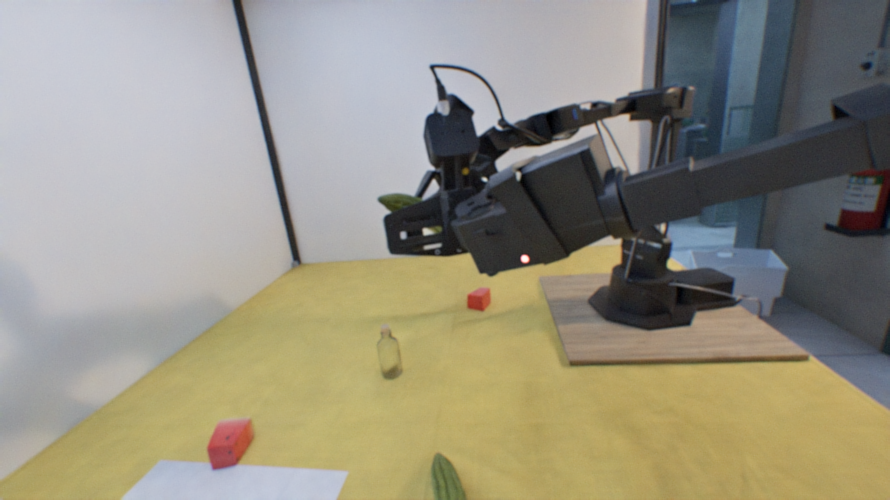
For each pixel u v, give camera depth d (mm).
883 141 149
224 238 1023
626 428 522
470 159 356
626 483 444
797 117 2134
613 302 816
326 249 1361
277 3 1125
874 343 1784
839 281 1943
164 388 717
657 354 654
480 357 715
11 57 583
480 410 582
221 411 637
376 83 1169
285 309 1011
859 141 154
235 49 1119
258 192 1187
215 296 976
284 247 1315
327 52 1154
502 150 578
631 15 1050
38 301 598
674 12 6736
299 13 1128
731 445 480
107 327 701
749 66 3300
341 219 1319
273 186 1271
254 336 882
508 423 551
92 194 689
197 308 915
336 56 1155
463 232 282
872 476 424
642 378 616
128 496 493
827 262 2004
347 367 725
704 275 816
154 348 794
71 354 639
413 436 545
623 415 545
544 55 1101
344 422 585
